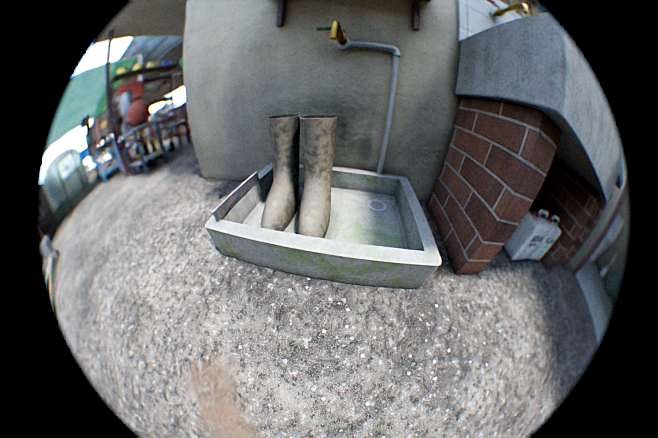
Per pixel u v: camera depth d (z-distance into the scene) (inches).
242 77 20.43
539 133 5.42
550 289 11.17
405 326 13.36
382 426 5.45
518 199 9.69
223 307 13.50
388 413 6.49
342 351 11.63
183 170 42.59
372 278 16.03
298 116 17.58
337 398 8.02
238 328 12.13
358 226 22.88
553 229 12.49
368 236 21.44
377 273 15.33
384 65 17.64
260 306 14.45
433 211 27.51
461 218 18.63
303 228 18.33
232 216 19.37
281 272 18.02
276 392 7.94
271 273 17.77
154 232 19.76
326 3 11.16
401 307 15.08
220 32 13.31
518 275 15.94
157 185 34.57
